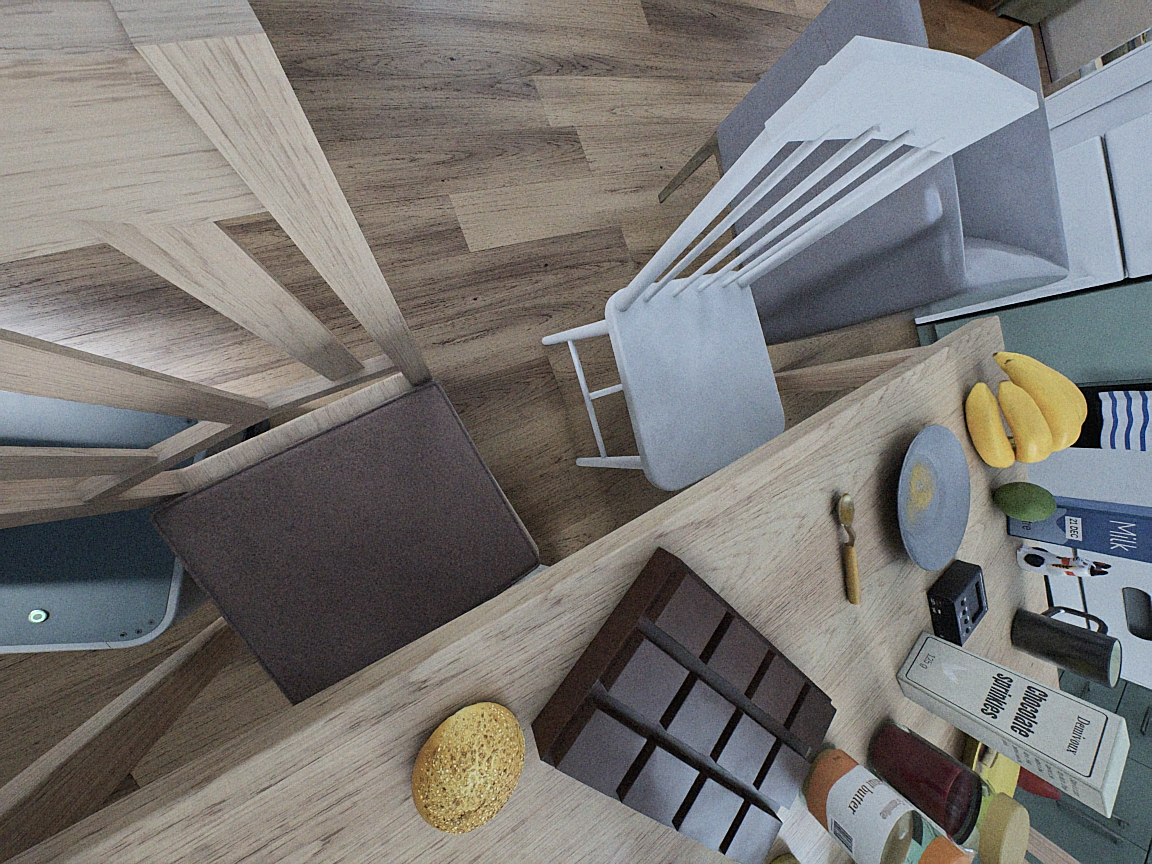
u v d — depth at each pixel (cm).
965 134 36.1
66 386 18.0
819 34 63.3
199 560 38.7
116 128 9.6
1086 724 29.0
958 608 40.5
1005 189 76.8
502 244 97.9
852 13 57.9
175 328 70.8
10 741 60.0
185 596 53.4
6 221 10.6
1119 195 109.7
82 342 65.2
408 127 88.9
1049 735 29.7
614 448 110.1
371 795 19.4
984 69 28.2
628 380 60.7
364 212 84.9
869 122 29.8
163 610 51.2
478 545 50.4
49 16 7.7
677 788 23.1
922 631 42.1
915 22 51.7
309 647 42.5
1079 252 121.4
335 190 14.7
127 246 13.4
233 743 18.9
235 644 49.8
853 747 36.6
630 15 116.3
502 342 97.5
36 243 11.8
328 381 36.2
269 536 41.1
